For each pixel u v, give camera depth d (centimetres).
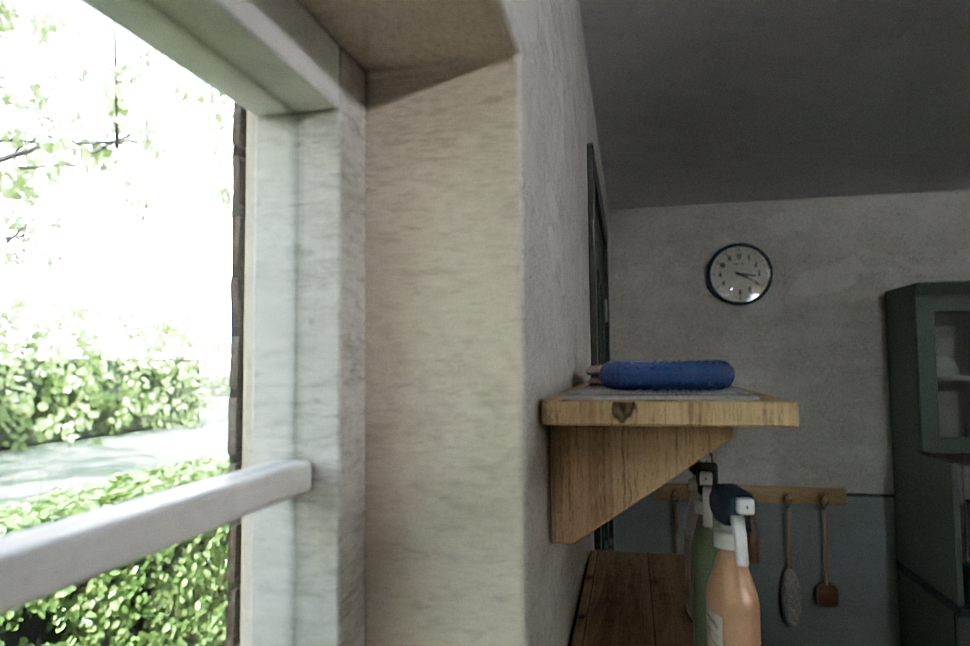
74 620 293.3
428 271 66.1
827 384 323.0
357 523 63.8
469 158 65.9
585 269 157.8
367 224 67.7
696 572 89.3
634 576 127.8
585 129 170.5
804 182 299.1
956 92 199.7
